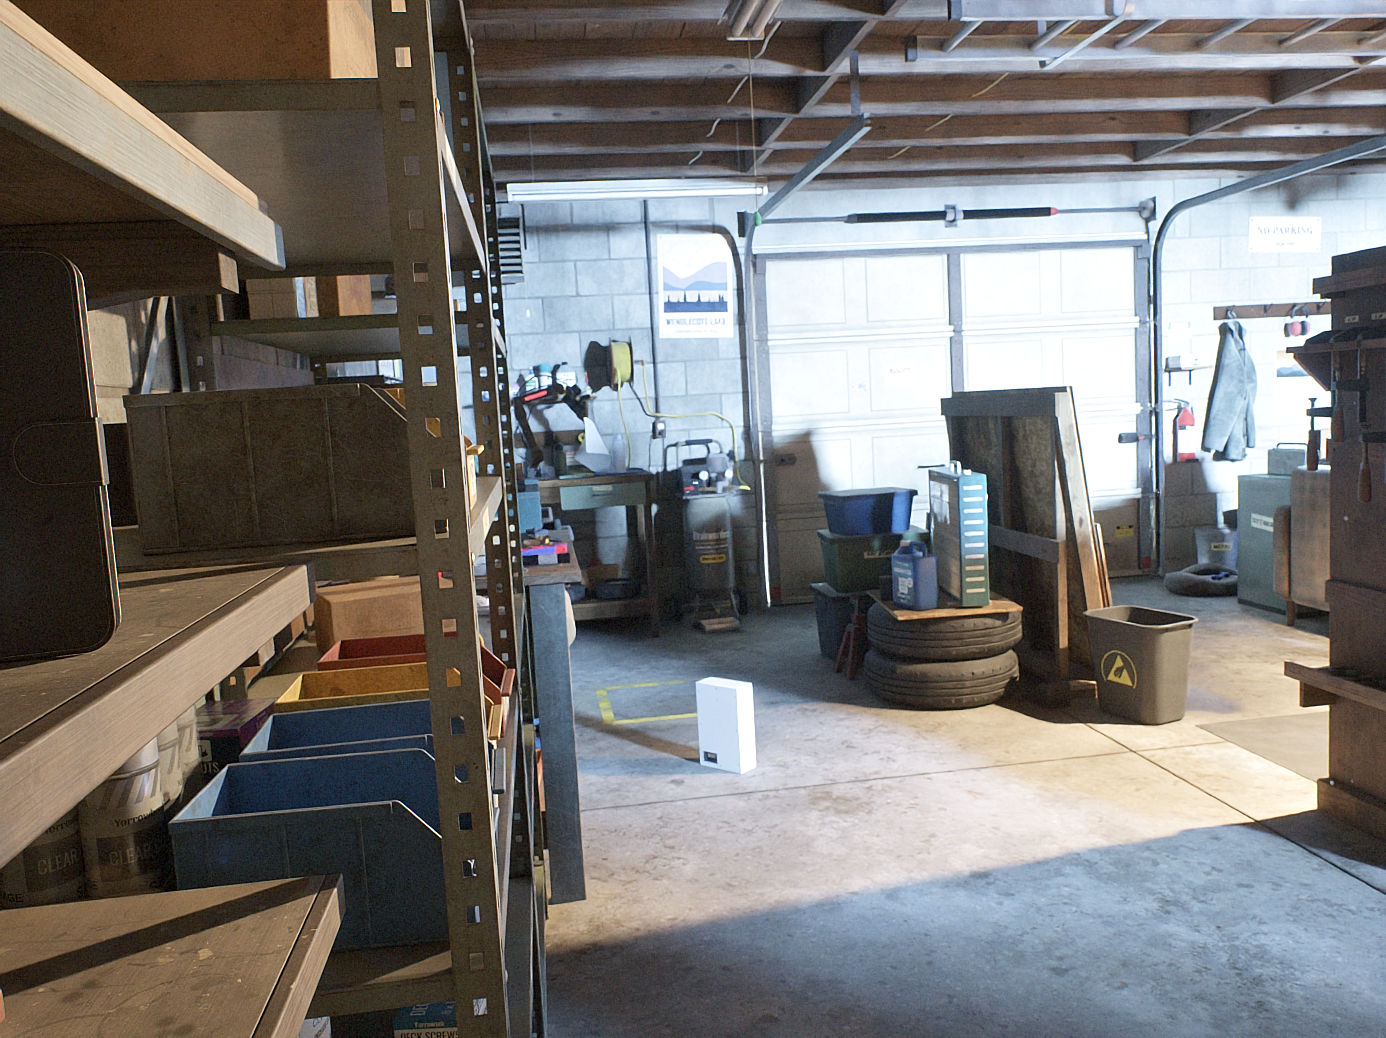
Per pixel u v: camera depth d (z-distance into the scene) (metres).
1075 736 3.888
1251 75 5.174
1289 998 2.189
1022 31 4.345
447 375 0.807
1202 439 6.986
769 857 3.006
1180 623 3.896
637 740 4.132
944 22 4.186
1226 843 2.929
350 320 1.675
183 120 0.850
